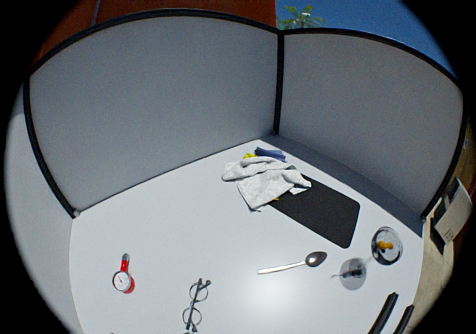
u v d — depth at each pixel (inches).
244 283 10.71
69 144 10.80
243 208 18.36
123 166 19.00
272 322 7.31
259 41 22.19
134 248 12.52
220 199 19.66
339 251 12.23
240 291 10.05
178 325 6.61
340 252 12.10
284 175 21.00
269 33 22.05
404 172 15.03
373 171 21.08
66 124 9.33
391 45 7.31
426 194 10.66
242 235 15.14
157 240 13.94
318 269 11.07
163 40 13.33
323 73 21.85
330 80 21.49
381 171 19.52
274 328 6.78
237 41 19.95
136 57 12.51
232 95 25.91
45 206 6.33
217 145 29.66
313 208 17.69
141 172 21.68
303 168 25.48
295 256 12.68
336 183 21.75
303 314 7.49
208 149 28.73
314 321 6.61
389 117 14.97
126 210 17.03
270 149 31.43
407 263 7.04
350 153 24.46
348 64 16.80
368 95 16.76
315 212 17.11
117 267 9.94
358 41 12.33
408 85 8.98
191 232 15.28
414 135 11.51
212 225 16.21
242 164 23.90
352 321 5.10
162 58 15.03
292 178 20.50
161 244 13.59
